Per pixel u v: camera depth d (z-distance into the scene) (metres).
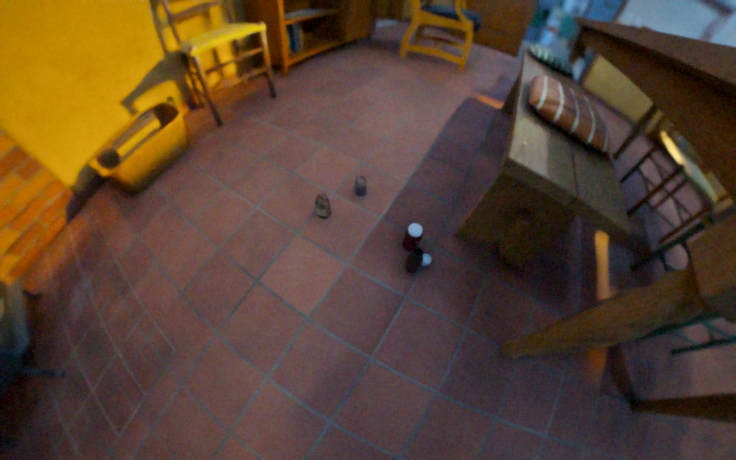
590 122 0.381
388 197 0.859
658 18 0.995
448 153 1.026
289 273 0.681
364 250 0.742
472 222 0.704
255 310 0.612
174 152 0.858
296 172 0.893
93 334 0.453
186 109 1.116
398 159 0.972
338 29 1.492
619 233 0.307
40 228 0.513
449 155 1.019
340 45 1.794
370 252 0.740
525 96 0.508
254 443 0.422
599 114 0.418
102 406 0.349
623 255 0.822
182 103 1.071
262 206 0.798
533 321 0.651
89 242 0.623
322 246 0.737
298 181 0.869
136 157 0.671
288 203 0.813
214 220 0.752
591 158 0.396
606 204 0.322
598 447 0.409
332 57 1.597
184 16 0.699
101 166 0.661
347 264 0.713
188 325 0.557
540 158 0.358
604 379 0.534
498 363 0.582
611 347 0.595
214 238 0.715
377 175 0.913
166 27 0.703
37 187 0.462
